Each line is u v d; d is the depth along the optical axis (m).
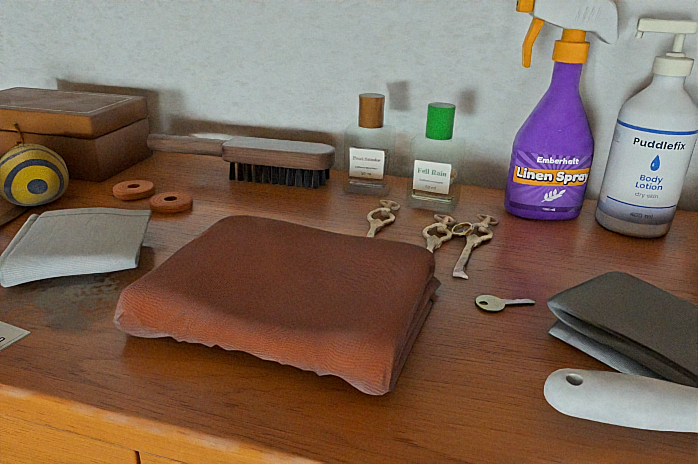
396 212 0.610
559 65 0.549
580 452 0.307
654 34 0.601
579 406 0.300
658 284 0.481
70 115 0.638
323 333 0.350
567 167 0.573
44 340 0.384
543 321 0.424
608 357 0.370
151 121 0.816
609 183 0.569
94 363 0.364
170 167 0.727
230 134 0.789
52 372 0.354
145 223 0.513
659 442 0.315
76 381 0.347
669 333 0.377
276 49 0.722
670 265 0.514
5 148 0.676
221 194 0.644
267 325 0.363
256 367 0.365
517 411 0.334
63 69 0.821
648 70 0.616
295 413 0.328
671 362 0.345
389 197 0.651
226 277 0.410
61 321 0.405
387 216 0.597
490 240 0.552
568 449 0.308
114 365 0.362
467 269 0.496
